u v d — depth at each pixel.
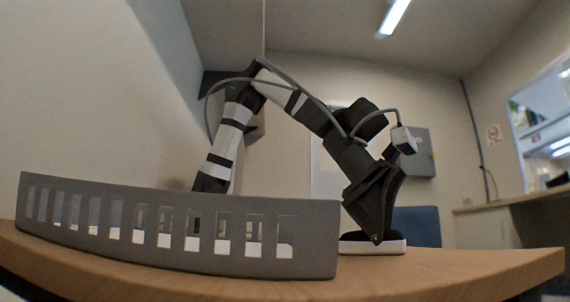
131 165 0.539
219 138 0.588
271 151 1.824
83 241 0.159
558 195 0.934
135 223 0.395
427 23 1.615
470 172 1.881
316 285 0.152
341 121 0.406
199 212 0.413
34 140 0.243
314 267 0.168
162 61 0.655
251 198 0.180
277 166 1.790
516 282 0.125
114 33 0.404
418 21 1.616
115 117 0.458
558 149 3.828
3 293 0.063
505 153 1.628
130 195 0.173
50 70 0.257
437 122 2.018
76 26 0.291
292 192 1.736
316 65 2.111
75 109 0.330
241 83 0.566
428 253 0.303
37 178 0.168
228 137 0.576
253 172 1.765
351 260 0.283
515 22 1.308
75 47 0.302
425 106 2.064
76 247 0.157
